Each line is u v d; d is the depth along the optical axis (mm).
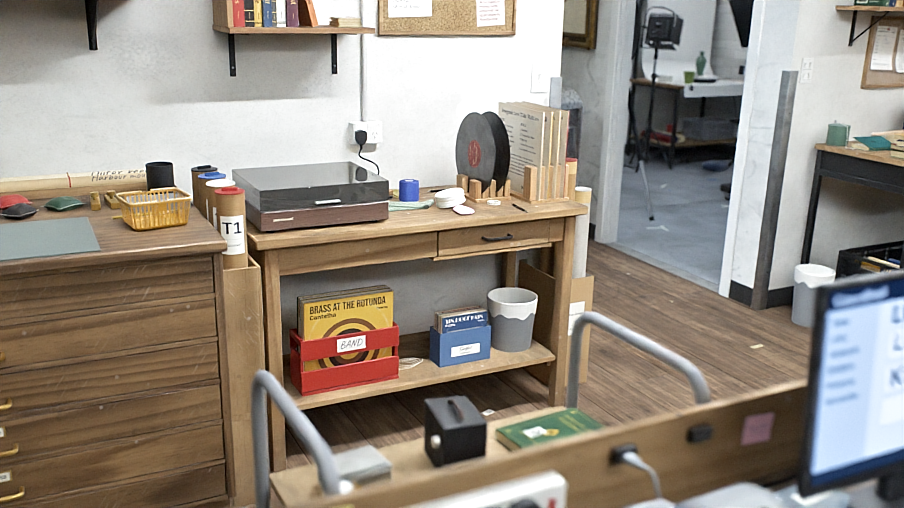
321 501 1106
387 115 3228
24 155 2710
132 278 2164
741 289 4529
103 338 2172
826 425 1223
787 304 4533
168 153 2906
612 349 3909
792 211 4366
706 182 7467
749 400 1419
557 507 1237
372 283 3392
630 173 7765
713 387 3554
